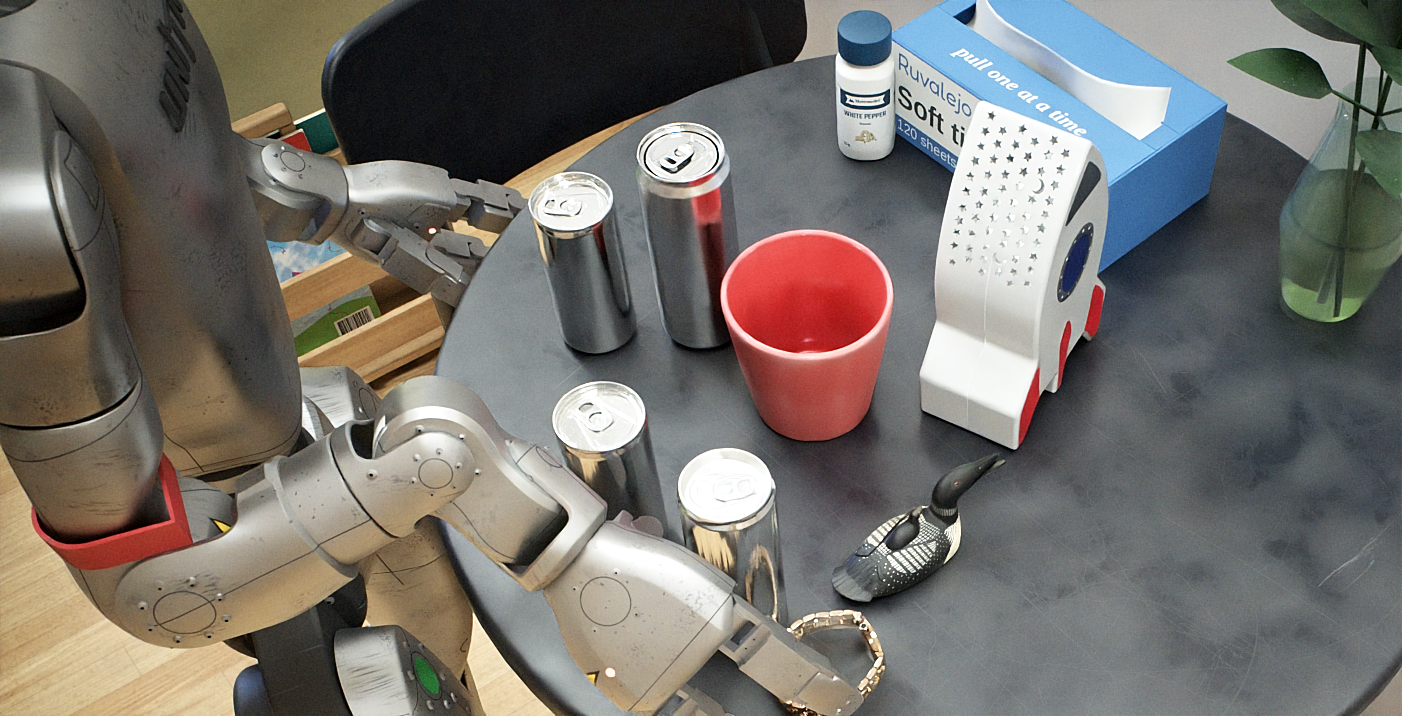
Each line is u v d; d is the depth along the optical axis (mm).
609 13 1315
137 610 745
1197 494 1010
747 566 861
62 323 671
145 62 689
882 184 1154
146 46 694
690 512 832
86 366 653
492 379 1052
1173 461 1023
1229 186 1157
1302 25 958
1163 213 1122
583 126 1370
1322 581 976
